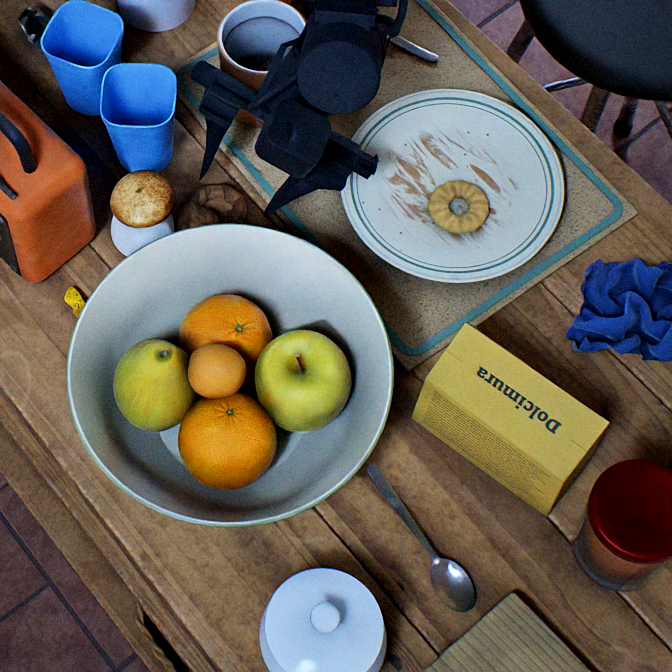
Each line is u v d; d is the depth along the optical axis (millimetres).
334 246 1383
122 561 1672
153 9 1475
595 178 1394
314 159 1230
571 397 1215
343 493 1280
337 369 1230
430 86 1454
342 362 1238
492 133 1412
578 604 1223
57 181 1286
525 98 1440
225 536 1270
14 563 2210
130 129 1348
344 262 1374
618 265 1343
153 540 1273
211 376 1224
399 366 1329
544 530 1253
